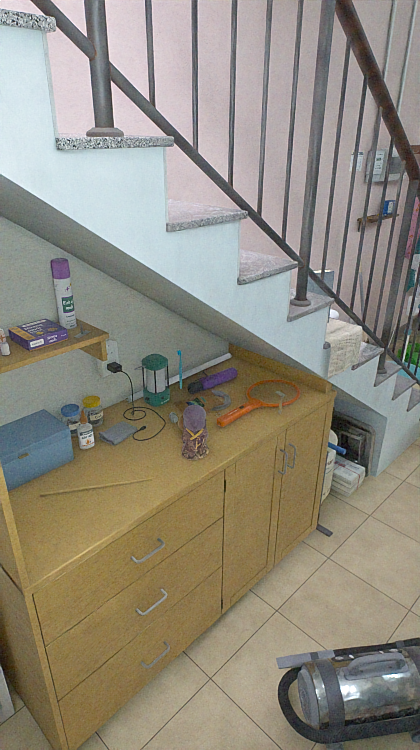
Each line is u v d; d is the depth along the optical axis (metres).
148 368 1.870
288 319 1.628
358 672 1.576
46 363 1.677
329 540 2.424
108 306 1.786
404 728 1.519
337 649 1.736
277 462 1.901
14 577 1.191
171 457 1.647
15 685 1.736
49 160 0.894
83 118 1.802
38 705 1.537
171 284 1.257
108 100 0.966
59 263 1.499
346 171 3.154
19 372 1.615
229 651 1.909
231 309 1.408
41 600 1.232
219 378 2.078
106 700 1.588
